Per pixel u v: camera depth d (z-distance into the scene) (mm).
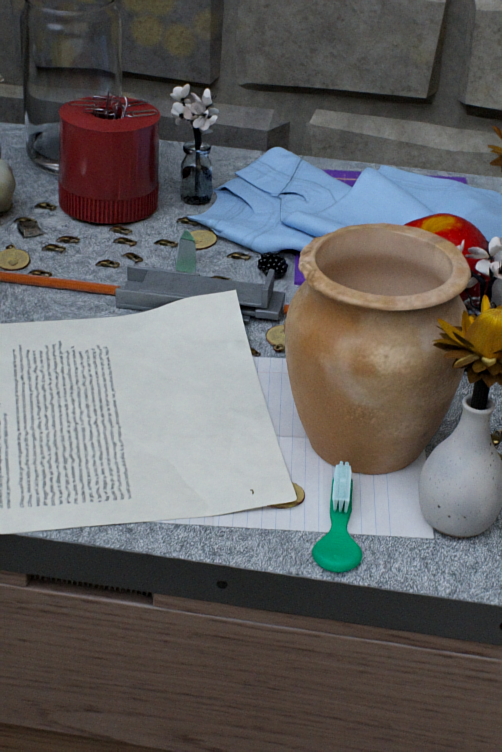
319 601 747
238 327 925
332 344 756
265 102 1408
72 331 924
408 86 1353
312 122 1398
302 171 1100
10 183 1031
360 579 738
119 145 1014
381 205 1048
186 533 763
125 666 800
